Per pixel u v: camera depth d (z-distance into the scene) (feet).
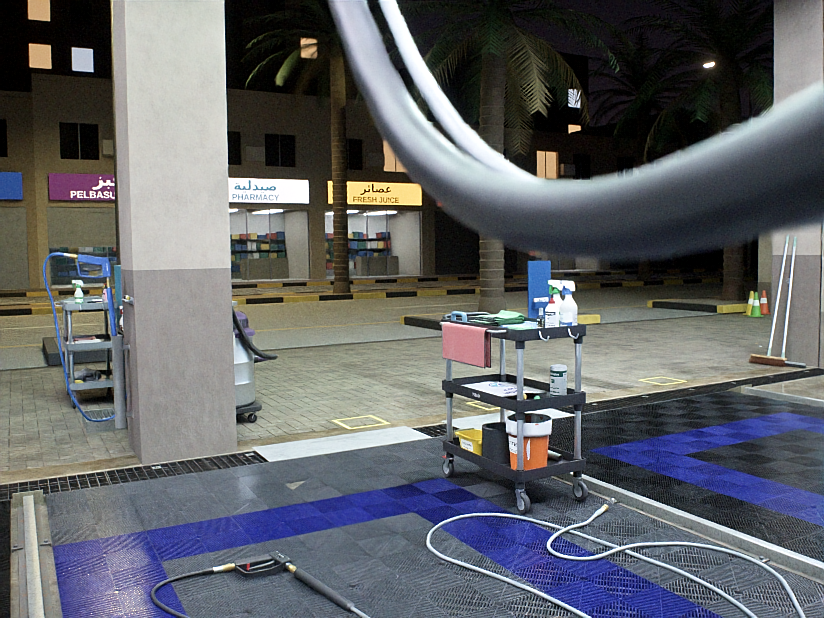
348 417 19.000
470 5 43.491
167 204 14.798
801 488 12.535
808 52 25.214
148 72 14.462
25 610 8.593
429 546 10.298
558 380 12.192
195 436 15.339
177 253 14.950
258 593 9.001
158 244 14.760
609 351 30.484
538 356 29.387
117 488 13.170
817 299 25.459
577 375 12.092
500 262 41.784
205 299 15.278
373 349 32.272
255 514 11.828
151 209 14.655
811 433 16.221
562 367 12.187
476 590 9.016
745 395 20.662
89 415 18.538
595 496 12.441
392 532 10.961
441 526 11.175
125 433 17.519
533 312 36.854
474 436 13.564
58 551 10.301
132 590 9.095
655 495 12.382
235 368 18.083
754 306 44.731
